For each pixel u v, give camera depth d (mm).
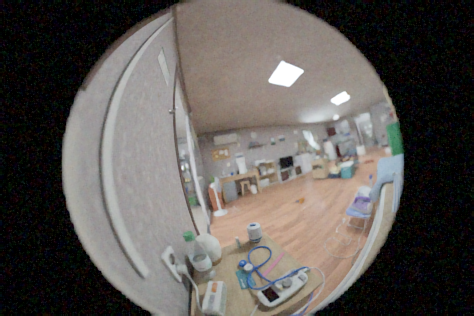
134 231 131
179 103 1386
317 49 615
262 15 304
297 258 540
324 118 3899
